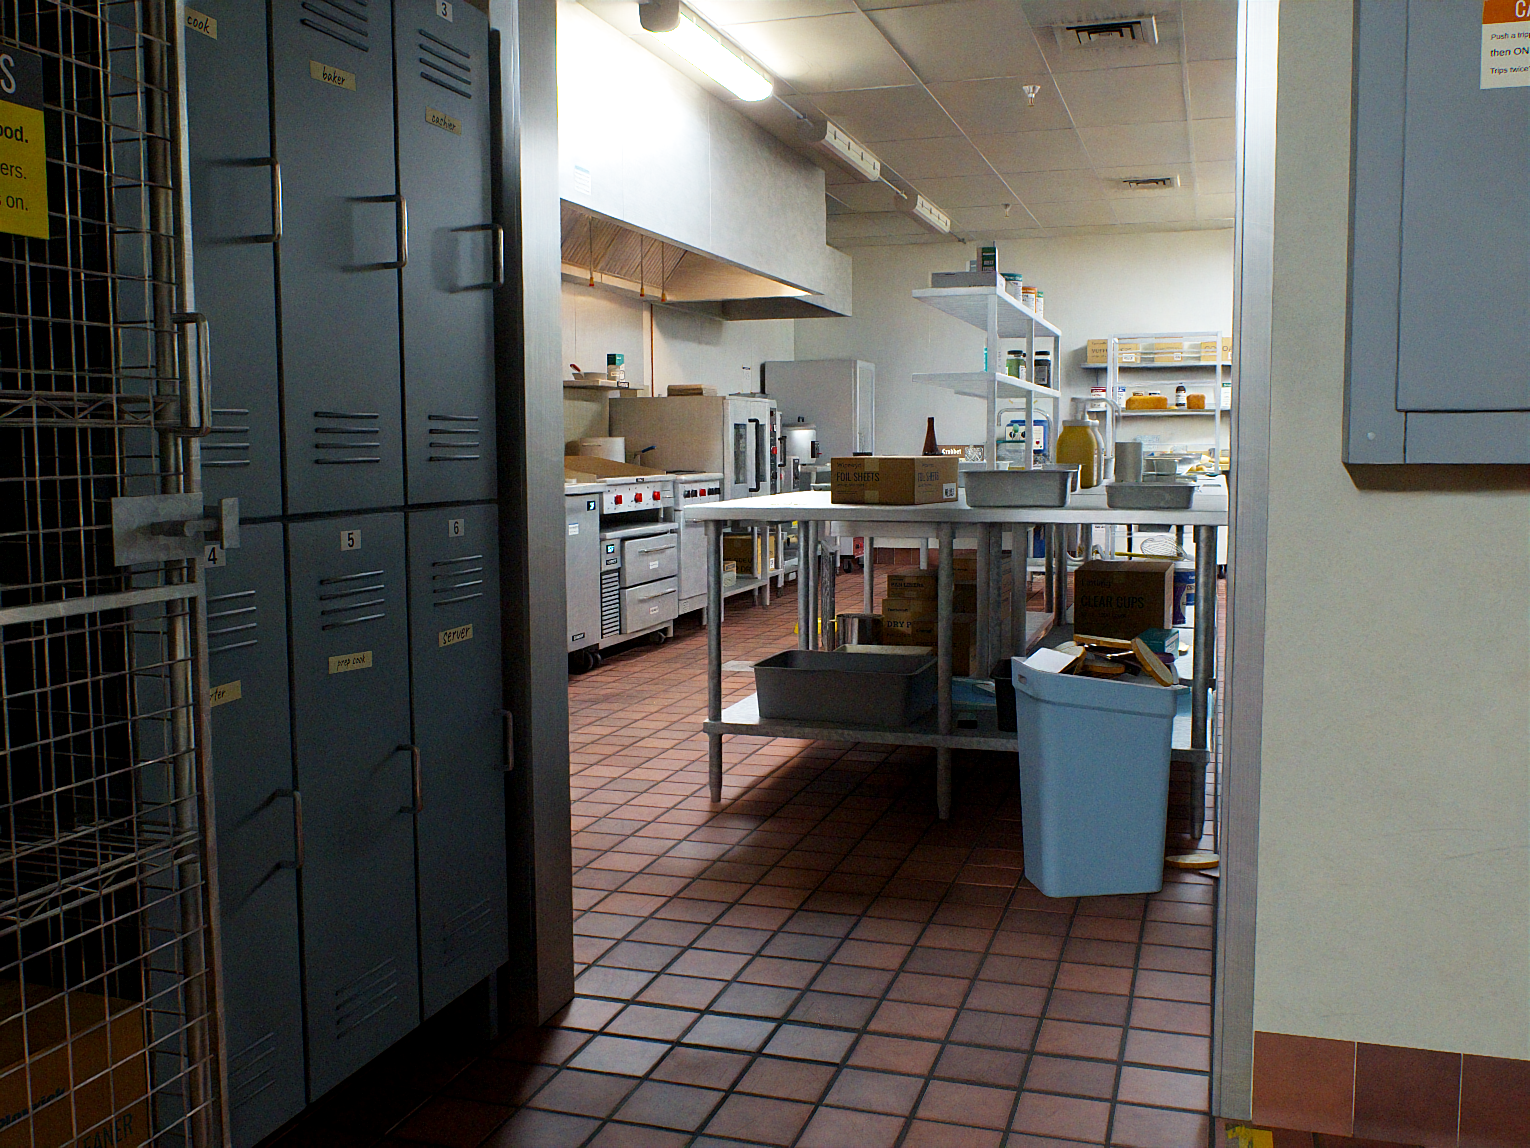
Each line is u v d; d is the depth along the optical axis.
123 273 1.637
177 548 1.502
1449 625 2.100
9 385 1.680
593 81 5.637
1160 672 3.356
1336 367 2.117
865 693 4.188
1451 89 1.923
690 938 3.115
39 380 1.666
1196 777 3.844
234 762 1.845
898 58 6.334
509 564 2.573
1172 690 3.333
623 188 5.944
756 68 6.405
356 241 2.079
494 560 2.501
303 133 1.952
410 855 2.258
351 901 2.104
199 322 1.477
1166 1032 2.601
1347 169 2.088
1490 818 2.105
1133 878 3.385
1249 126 2.122
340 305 2.045
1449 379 1.956
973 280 5.173
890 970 2.921
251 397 1.861
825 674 4.222
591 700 6.015
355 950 2.117
